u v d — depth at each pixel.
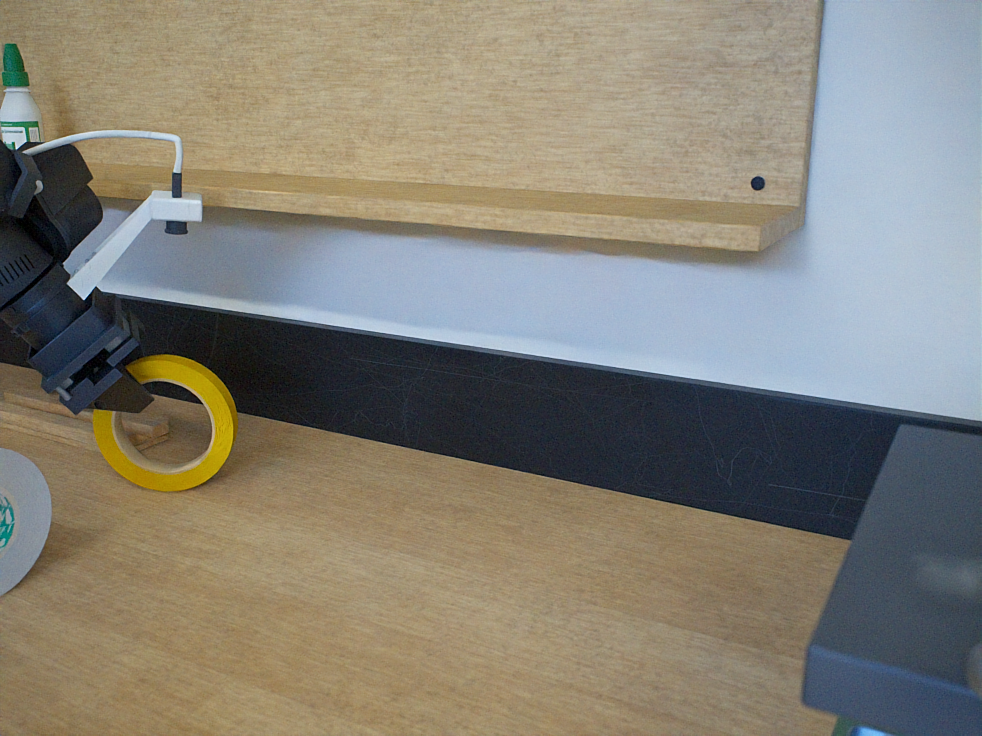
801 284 0.704
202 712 0.514
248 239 0.944
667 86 0.692
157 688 0.534
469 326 0.848
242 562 0.673
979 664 0.228
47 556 0.680
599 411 0.776
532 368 0.796
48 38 0.973
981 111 0.622
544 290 0.804
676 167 0.703
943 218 0.649
